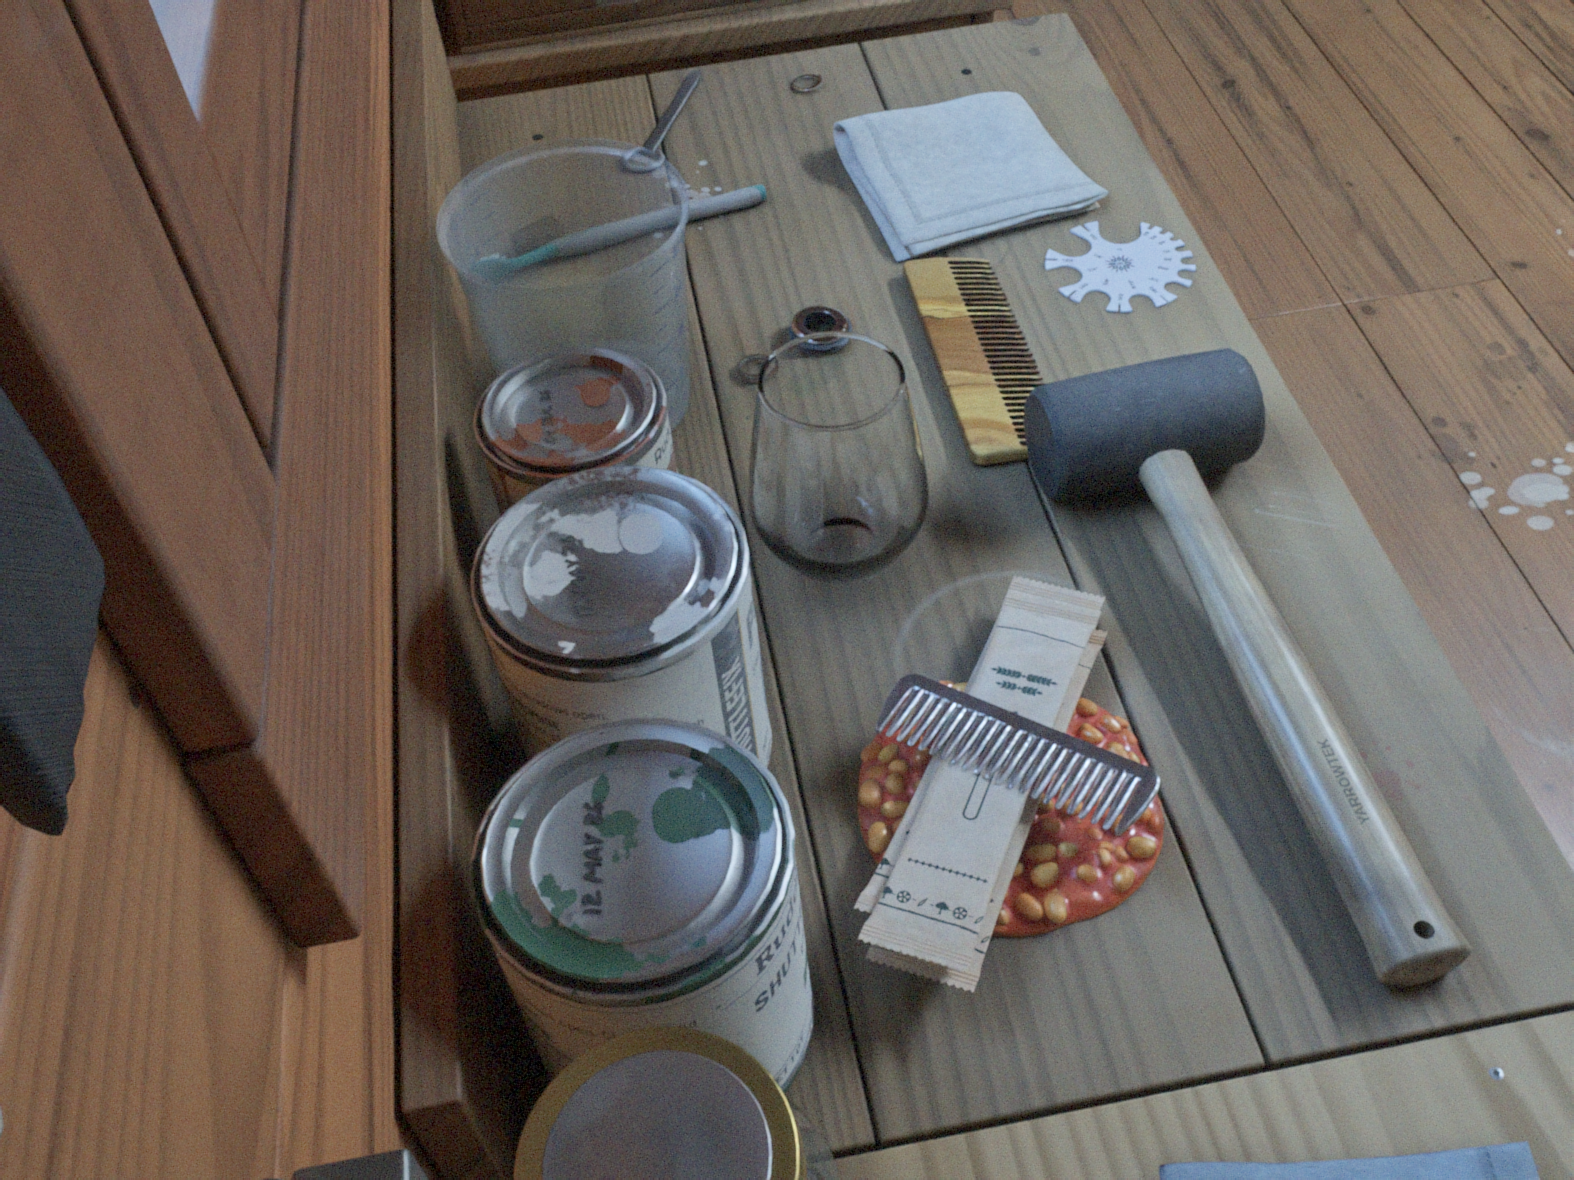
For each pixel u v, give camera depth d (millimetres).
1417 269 2253
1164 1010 595
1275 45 2673
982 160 961
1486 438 2019
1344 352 2145
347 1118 432
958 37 1073
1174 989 601
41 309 263
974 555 755
